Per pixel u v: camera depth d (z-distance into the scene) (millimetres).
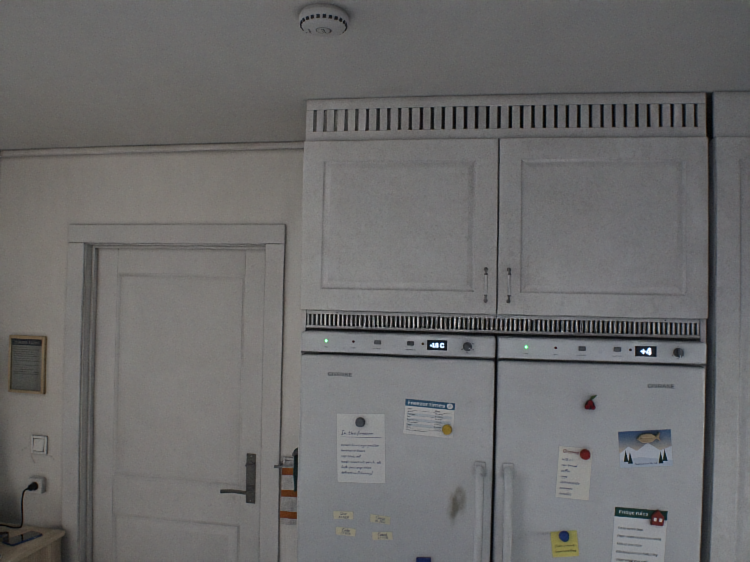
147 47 1670
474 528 1860
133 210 2827
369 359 1976
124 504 2871
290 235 2707
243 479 2784
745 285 1860
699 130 1911
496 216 1981
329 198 2069
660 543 1820
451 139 2011
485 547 1900
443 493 1925
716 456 1855
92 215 2859
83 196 2869
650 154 1913
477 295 1983
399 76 1868
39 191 2907
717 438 1856
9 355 2887
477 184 1994
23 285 2905
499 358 1973
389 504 1950
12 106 2215
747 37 1500
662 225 1901
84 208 2867
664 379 1835
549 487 1876
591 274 1930
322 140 2099
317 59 1745
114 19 1494
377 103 2073
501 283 1972
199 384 2834
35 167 2915
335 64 1781
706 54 1619
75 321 2843
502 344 1910
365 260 2043
